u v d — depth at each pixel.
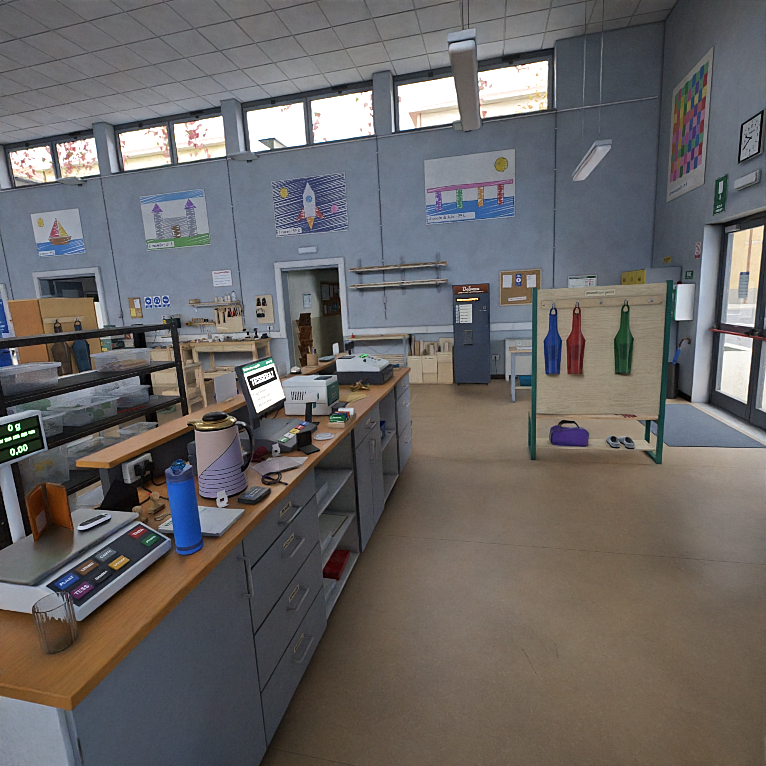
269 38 6.543
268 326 9.047
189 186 8.911
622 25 6.705
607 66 6.905
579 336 3.863
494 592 2.398
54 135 9.653
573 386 4.022
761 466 3.798
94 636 0.944
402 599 2.382
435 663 1.958
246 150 8.748
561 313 3.931
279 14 6.010
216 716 1.251
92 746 0.864
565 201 7.389
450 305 8.145
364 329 8.552
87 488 4.123
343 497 2.616
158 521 1.439
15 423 1.156
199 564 1.186
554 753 1.553
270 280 8.881
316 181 8.288
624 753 1.540
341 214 8.294
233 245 8.927
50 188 9.682
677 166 6.234
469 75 2.654
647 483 3.596
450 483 3.800
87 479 3.063
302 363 9.233
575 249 7.488
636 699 1.737
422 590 2.446
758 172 4.339
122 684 0.935
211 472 1.556
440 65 7.586
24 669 0.866
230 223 8.854
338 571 2.436
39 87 7.586
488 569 2.598
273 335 9.024
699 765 1.489
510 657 1.968
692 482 3.570
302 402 2.640
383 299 8.383
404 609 2.305
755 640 1.987
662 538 2.815
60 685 0.824
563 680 1.839
